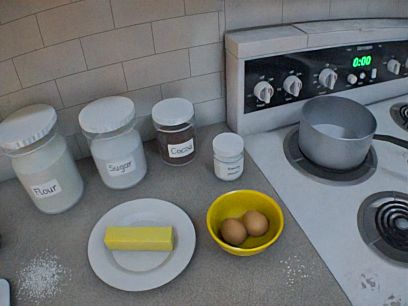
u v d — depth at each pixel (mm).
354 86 805
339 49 705
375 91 855
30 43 530
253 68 659
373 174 649
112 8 552
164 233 517
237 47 621
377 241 543
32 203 632
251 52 635
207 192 637
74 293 470
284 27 692
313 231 550
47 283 482
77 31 555
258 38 635
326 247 521
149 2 570
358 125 712
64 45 562
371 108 855
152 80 683
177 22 617
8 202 636
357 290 448
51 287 476
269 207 539
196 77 717
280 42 642
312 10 700
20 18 492
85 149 730
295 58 679
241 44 616
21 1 473
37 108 556
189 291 472
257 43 626
